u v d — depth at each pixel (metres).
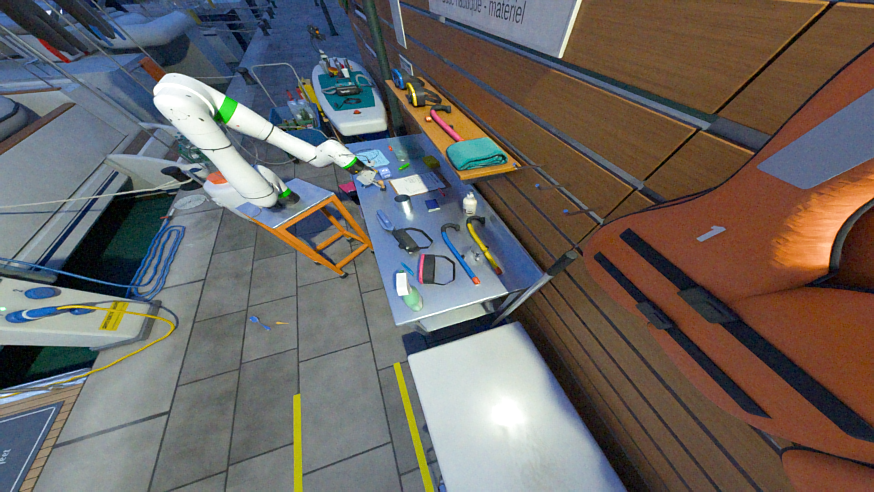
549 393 0.944
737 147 0.295
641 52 0.348
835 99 0.162
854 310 0.194
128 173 3.523
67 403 1.363
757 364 0.279
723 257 0.265
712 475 0.532
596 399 0.903
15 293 1.169
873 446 0.217
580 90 0.462
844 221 0.189
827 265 0.206
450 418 0.895
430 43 1.036
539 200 0.737
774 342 0.254
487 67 0.716
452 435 0.863
